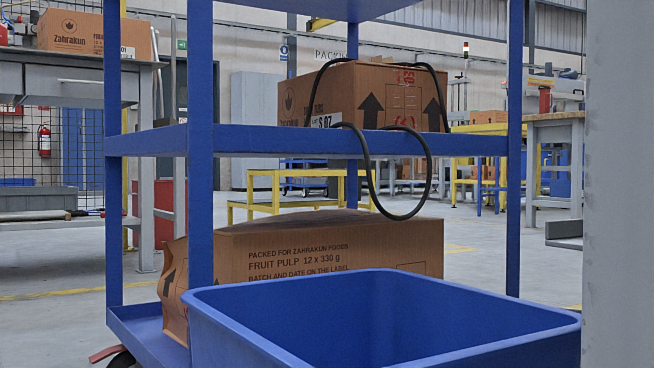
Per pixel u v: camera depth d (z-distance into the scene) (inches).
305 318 21.58
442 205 250.75
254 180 370.04
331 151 29.71
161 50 354.12
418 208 31.33
